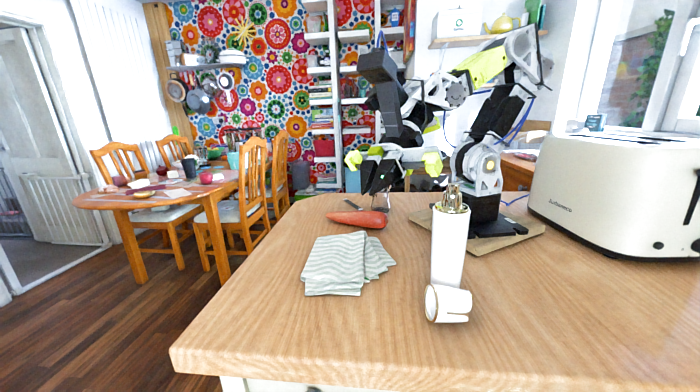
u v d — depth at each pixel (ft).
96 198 4.929
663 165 1.258
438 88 1.409
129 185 5.486
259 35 9.413
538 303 1.168
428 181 7.506
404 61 7.772
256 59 9.673
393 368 0.916
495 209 1.756
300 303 1.237
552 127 5.588
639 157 1.307
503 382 0.873
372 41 9.045
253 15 9.238
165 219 6.411
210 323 1.143
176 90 9.588
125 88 8.500
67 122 7.308
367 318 1.129
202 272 6.714
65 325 5.167
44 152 7.671
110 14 8.028
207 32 9.589
